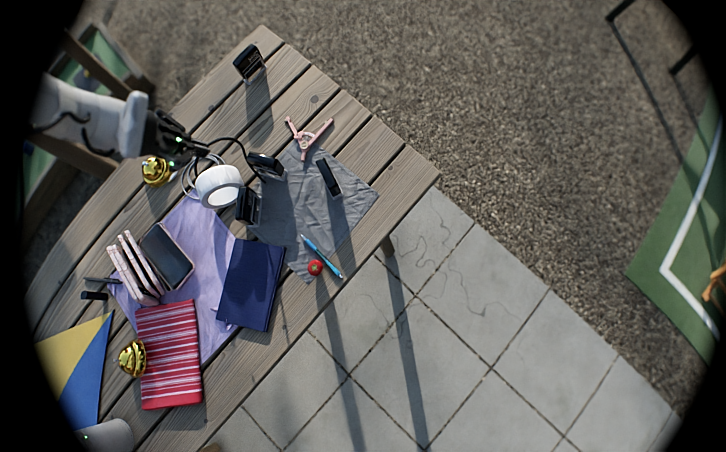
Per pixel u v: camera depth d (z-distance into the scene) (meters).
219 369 0.706
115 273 0.768
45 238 1.624
